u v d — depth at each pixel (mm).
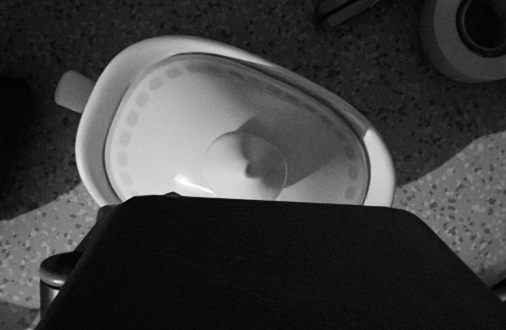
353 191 209
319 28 297
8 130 254
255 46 295
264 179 177
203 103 195
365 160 212
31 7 285
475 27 304
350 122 214
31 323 295
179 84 199
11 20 284
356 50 299
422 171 306
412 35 301
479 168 309
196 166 192
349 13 286
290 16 295
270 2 294
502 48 295
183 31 291
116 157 202
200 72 202
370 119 302
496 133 308
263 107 198
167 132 195
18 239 291
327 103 214
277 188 184
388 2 299
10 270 292
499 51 295
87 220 294
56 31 286
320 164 201
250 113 195
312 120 204
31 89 287
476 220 311
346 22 298
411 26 301
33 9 285
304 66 297
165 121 196
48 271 103
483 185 310
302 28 296
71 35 287
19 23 285
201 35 292
